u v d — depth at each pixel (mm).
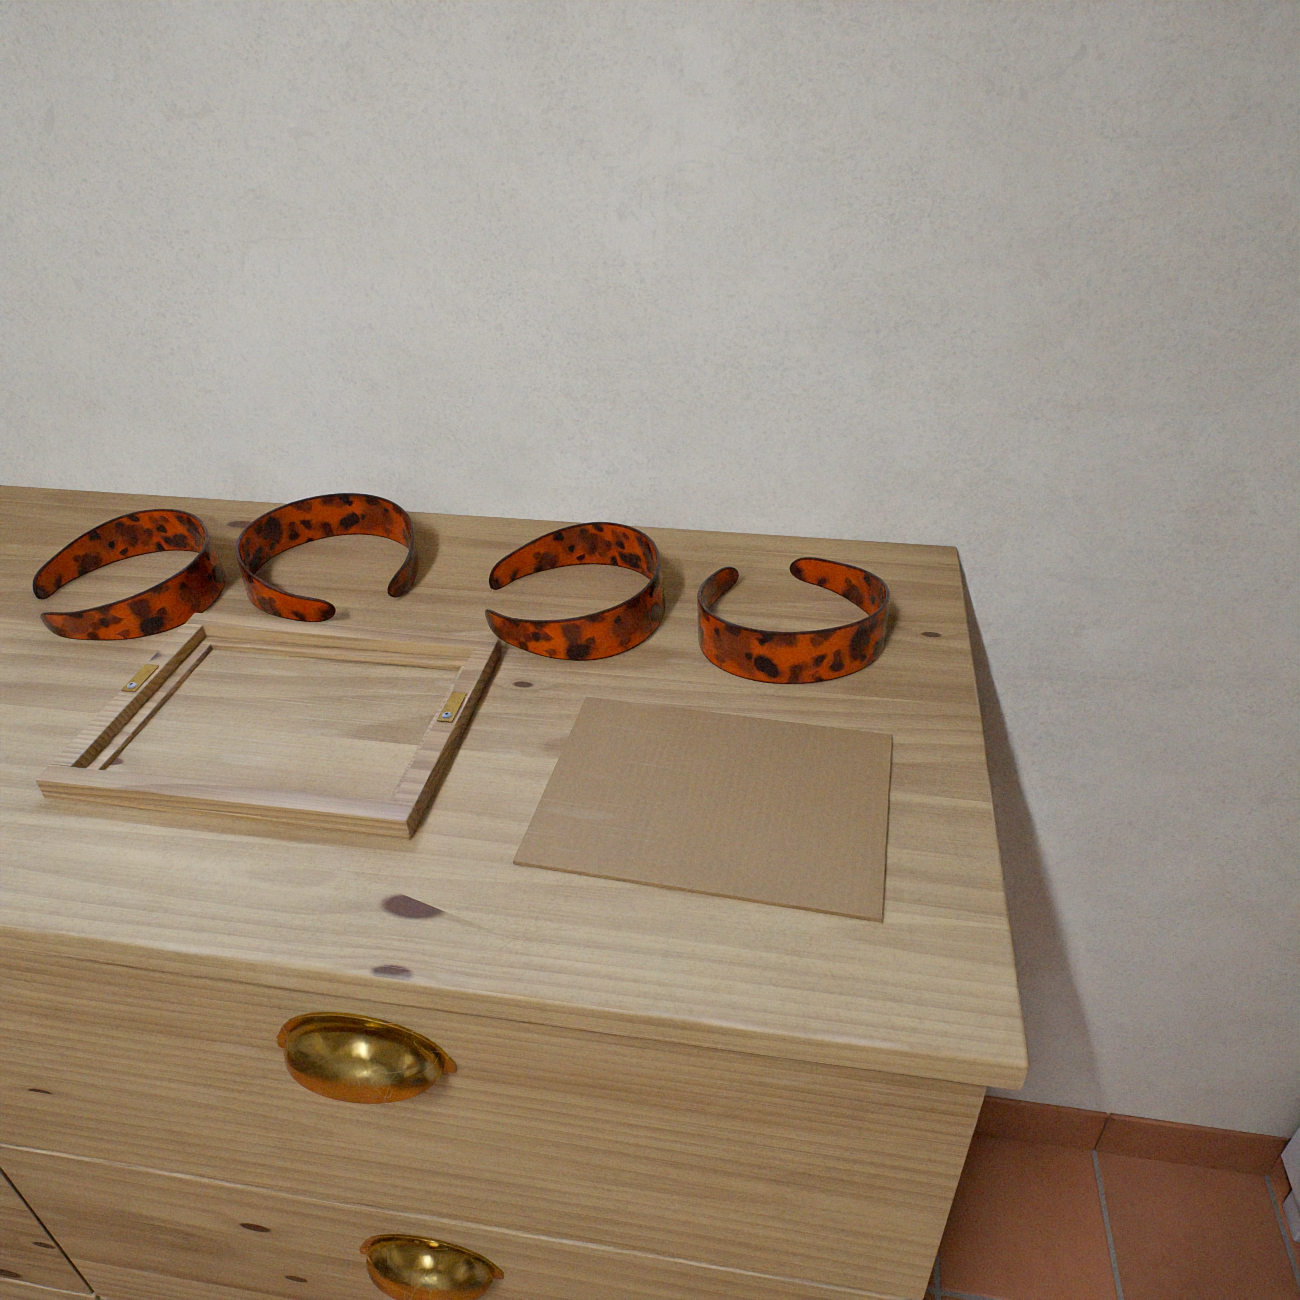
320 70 707
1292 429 737
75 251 815
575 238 744
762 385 784
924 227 701
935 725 649
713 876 547
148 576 818
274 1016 559
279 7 689
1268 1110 1183
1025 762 951
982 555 836
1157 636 852
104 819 596
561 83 687
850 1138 533
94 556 822
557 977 500
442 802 601
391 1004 533
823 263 725
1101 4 613
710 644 700
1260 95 626
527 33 673
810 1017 479
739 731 643
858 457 805
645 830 575
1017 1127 1272
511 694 684
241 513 903
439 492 888
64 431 917
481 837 578
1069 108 646
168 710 677
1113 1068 1186
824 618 750
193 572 755
